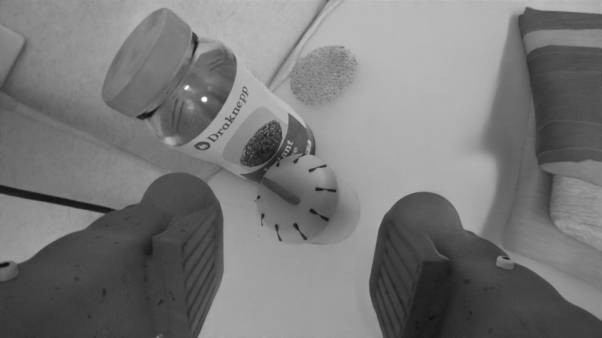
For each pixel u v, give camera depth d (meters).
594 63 0.114
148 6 0.170
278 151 0.177
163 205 0.074
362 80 0.220
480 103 0.166
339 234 0.164
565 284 0.110
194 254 0.067
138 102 0.105
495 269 0.055
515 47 0.162
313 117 0.233
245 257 0.223
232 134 0.141
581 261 0.101
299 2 0.271
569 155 0.104
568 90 0.117
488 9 0.180
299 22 0.286
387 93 0.205
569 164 0.104
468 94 0.172
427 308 0.060
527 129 0.145
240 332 0.203
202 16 0.206
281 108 0.176
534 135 0.133
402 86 0.200
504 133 0.153
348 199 0.159
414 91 0.194
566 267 0.108
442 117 0.177
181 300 0.061
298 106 0.246
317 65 0.241
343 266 0.181
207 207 0.083
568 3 0.146
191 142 0.133
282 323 0.188
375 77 0.215
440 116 0.178
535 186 0.124
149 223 0.070
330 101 0.230
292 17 0.276
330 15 0.265
